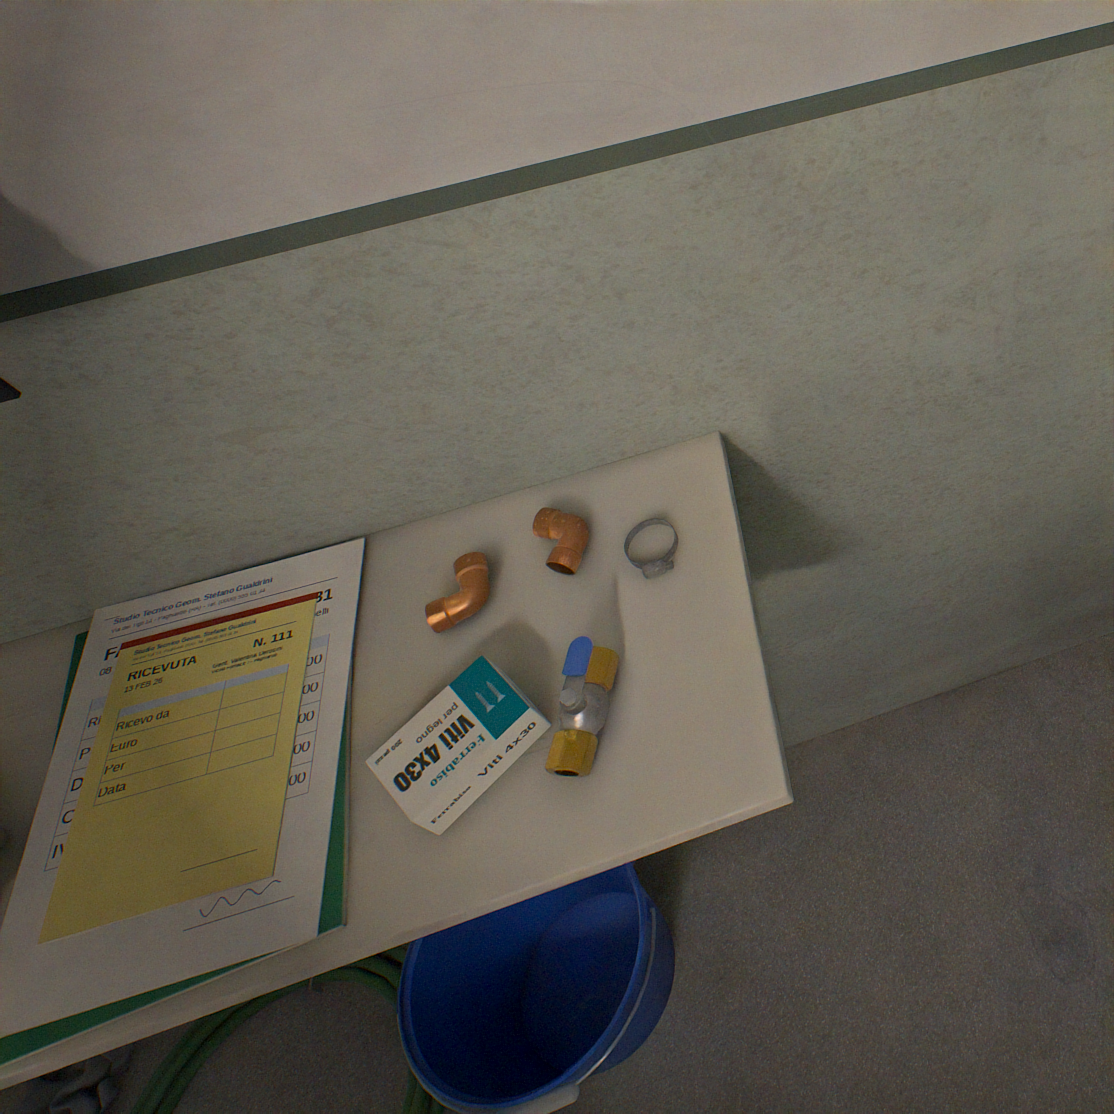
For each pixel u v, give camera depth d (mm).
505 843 700
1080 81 742
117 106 538
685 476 881
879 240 797
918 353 922
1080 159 803
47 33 501
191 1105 1303
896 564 1217
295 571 833
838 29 645
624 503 867
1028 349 973
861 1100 1271
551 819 708
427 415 780
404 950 1390
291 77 556
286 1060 1328
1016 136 762
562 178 660
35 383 646
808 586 1186
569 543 820
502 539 851
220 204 597
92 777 734
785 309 821
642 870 1450
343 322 689
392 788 687
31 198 559
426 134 607
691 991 1354
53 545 754
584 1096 1288
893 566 1218
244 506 789
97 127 542
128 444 707
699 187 702
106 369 656
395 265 668
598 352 789
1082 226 864
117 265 605
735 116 668
